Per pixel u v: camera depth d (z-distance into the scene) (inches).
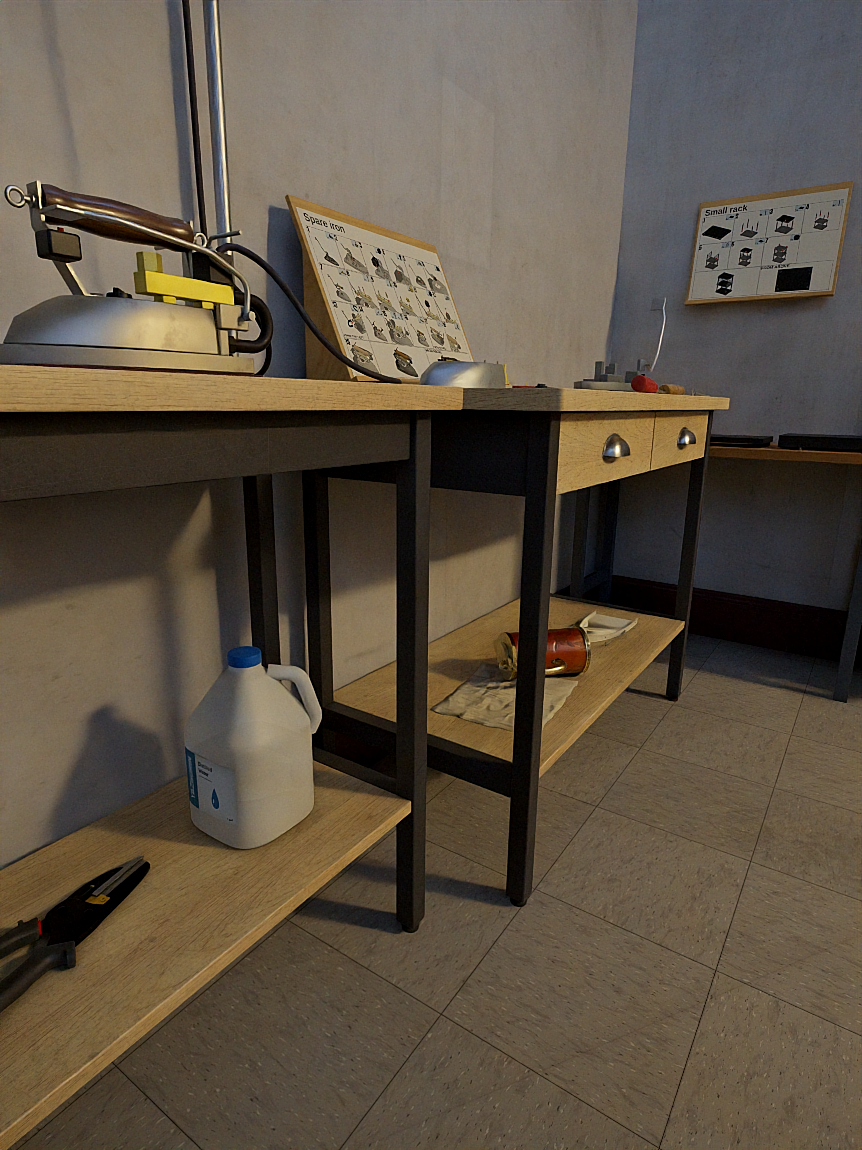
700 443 66.81
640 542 101.22
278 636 45.56
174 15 36.41
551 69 71.11
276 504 48.03
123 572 38.93
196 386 21.77
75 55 32.64
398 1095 32.60
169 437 22.99
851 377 82.19
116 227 23.94
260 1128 31.04
